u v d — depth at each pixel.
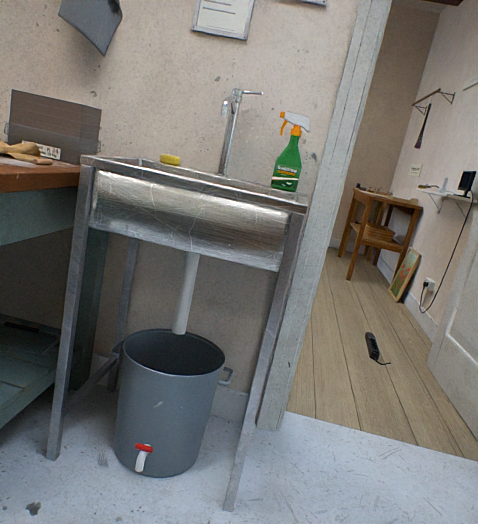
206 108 1.452
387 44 5.378
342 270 4.664
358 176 5.737
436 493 1.499
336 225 5.903
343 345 2.624
